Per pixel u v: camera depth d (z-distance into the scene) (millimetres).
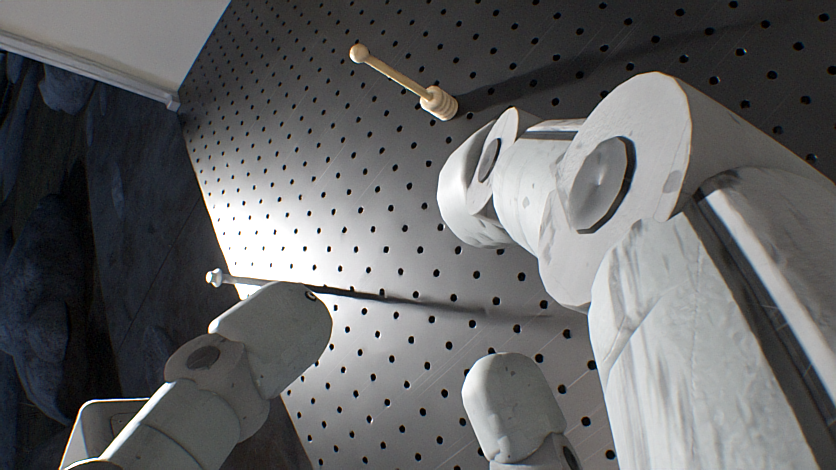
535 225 54
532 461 116
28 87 7161
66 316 2834
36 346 2712
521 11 354
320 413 423
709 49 265
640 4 296
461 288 352
